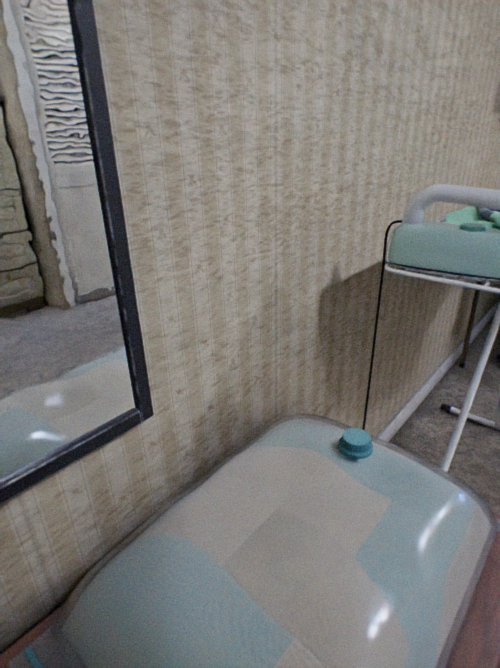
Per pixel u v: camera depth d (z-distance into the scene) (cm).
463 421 128.7
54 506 56.0
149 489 69.1
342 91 82.0
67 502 57.4
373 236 109.1
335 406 118.4
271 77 66.3
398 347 147.1
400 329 143.9
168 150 55.4
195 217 61.8
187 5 52.1
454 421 174.0
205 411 75.0
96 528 62.6
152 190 55.1
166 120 54.0
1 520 50.7
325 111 79.5
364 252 107.5
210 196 63.0
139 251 55.9
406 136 109.0
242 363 79.8
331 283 98.4
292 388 97.0
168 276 60.8
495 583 58.2
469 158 154.0
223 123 61.3
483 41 134.3
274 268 79.9
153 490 69.9
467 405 129.0
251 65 62.5
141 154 52.5
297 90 71.9
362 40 82.8
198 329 68.3
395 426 165.1
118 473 63.1
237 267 71.7
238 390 81.1
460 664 49.4
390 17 88.5
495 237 68.2
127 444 63.0
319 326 99.3
